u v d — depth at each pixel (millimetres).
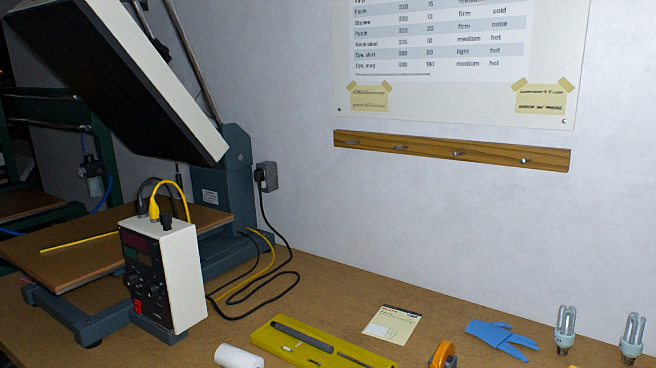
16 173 2526
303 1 1207
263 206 1536
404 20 1033
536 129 932
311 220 1411
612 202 880
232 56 1433
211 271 1259
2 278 1347
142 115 1125
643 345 860
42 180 2779
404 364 910
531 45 884
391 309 1108
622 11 790
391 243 1242
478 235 1076
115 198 1786
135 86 1006
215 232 1421
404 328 1029
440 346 745
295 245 1489
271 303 1158
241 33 1382
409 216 1182
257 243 1405
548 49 868
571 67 852
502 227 1033
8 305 1191
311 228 1421
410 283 1239
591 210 908
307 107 1298
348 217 1314
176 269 871
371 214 1258
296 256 1427
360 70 1141
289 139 1376
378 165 1200
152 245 853
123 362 947
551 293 1004
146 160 1935
